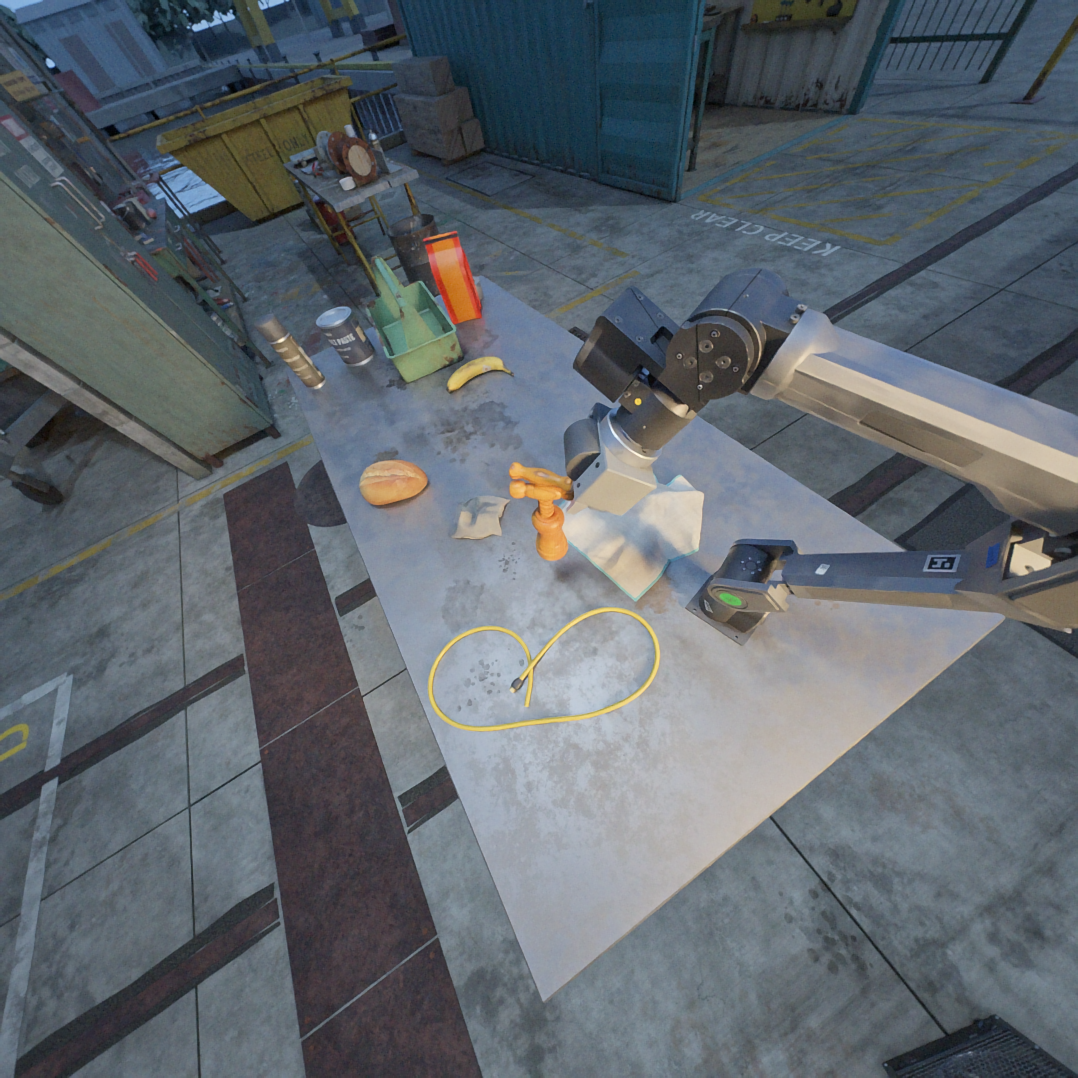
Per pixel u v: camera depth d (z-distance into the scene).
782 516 0.632
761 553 0.446
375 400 1.025
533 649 0.587
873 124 3.466
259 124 4.705
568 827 0.463
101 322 1.713
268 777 1.369
